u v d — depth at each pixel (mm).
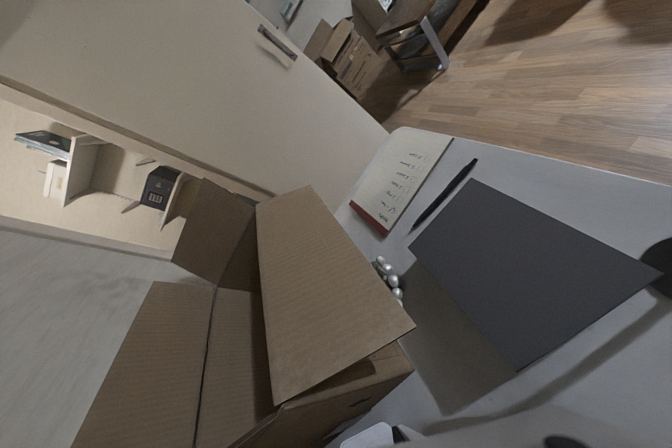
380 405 247
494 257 179
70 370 244
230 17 871
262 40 966
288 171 1378
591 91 694
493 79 1053
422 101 1462
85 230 1603
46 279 304
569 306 130
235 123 1103
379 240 360
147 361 264
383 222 357
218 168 1179
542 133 786
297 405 130
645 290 128
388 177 389
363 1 2012
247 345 368
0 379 203
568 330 126
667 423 103
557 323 132
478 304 175
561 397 140
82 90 776
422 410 210
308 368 138
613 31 690
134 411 217
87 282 339
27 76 687
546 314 138
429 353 228
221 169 1189
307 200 355
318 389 148
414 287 276
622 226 147
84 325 290
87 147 1253
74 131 1276
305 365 140
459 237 211
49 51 684
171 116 961
